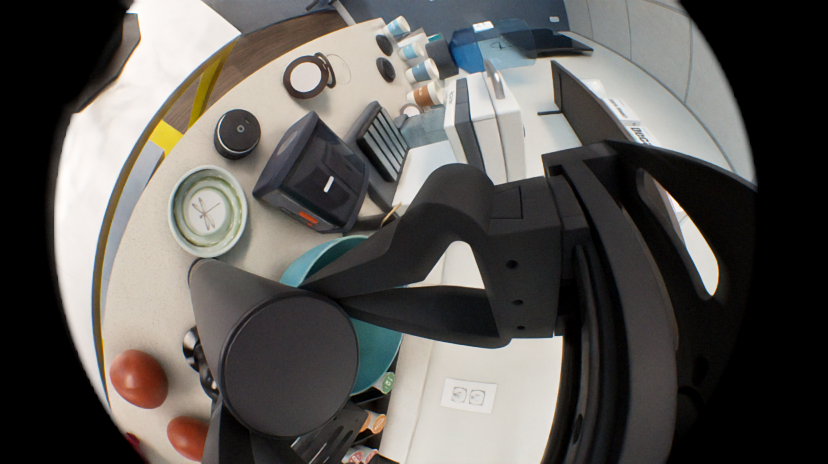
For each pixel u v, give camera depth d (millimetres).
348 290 57
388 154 399
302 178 199
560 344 286
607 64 559
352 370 58
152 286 81
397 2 1275
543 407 229
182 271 118
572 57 732
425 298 64
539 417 220
